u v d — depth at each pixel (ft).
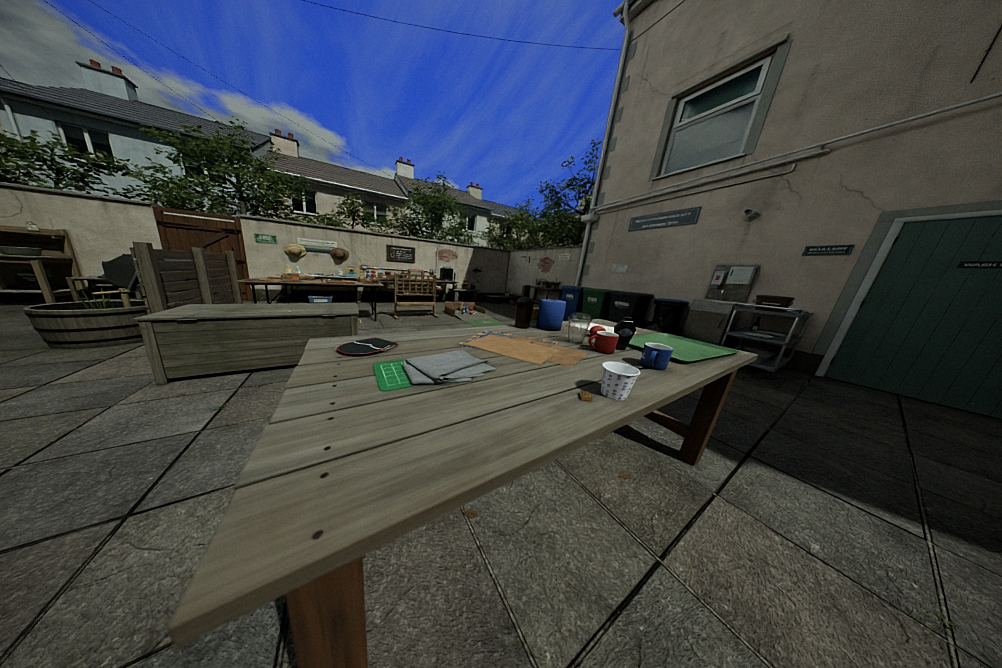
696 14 10.713
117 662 1.611
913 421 5.587
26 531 2.301
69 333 6.210
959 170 6.263
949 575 2.465
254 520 0.801
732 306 9.073
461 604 2.003
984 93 5.984
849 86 7.567
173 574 2.067
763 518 2.945
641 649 1.824
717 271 10.149
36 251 10.173
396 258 18.513
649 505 3.012
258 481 0.951
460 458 1.126
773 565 2.446
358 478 0.985
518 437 1.299
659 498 3.121
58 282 11.271
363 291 18.008
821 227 8.118
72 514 2.472
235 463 3.209
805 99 8.293
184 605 0.598
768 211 9.122
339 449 1.130
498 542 2.483
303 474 0.986
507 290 24.419
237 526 0.780
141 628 1.762
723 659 1.803
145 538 2.311
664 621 1.985
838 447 4.432
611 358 2.731
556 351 2.825
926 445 4.683
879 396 6.889
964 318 6.285
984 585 2.398
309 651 0.918
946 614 2.162
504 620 1.927
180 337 4.918
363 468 1.035
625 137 13.619
